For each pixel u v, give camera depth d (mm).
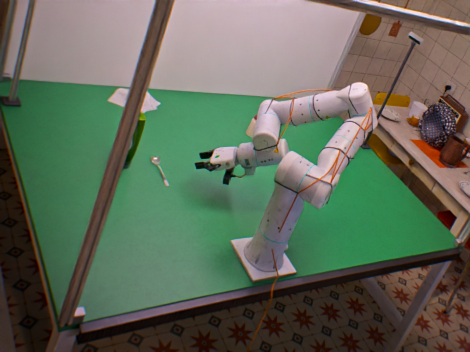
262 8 3029
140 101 1344
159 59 2851
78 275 1527
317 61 3462
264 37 3140
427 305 3612
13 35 2420
